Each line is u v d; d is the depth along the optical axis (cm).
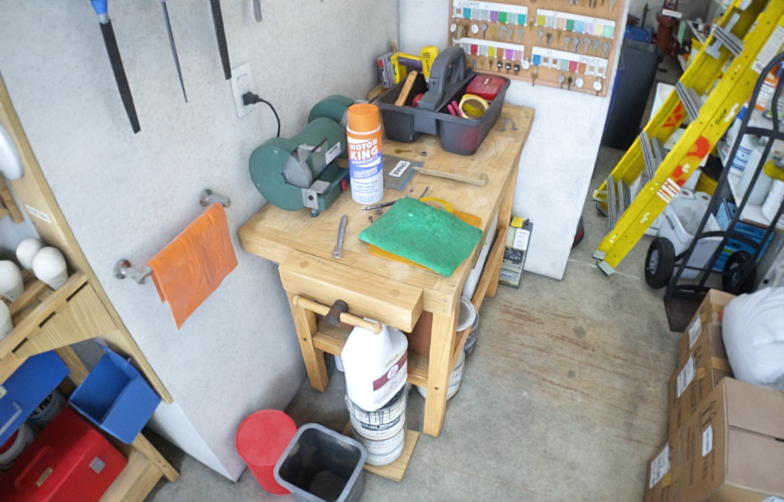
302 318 140.8
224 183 103.1
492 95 140.7
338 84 138.3
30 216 71.1
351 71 143.4
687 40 384.6
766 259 184.0
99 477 113.5
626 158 220.3
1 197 74.2
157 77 76.7
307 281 99.0
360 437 131.9
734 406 95.4
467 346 171.1
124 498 117.0
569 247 195.1
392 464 142.3
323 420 159.6
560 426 152.8
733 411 94.4
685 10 368.2
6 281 64.9
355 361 105.5
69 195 66.4
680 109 191.1
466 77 151.1
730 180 187.2
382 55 155.0
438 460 146.3
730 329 122.6
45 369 85.1
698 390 130.0
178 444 144.4
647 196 179.8
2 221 90.3
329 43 126.8
